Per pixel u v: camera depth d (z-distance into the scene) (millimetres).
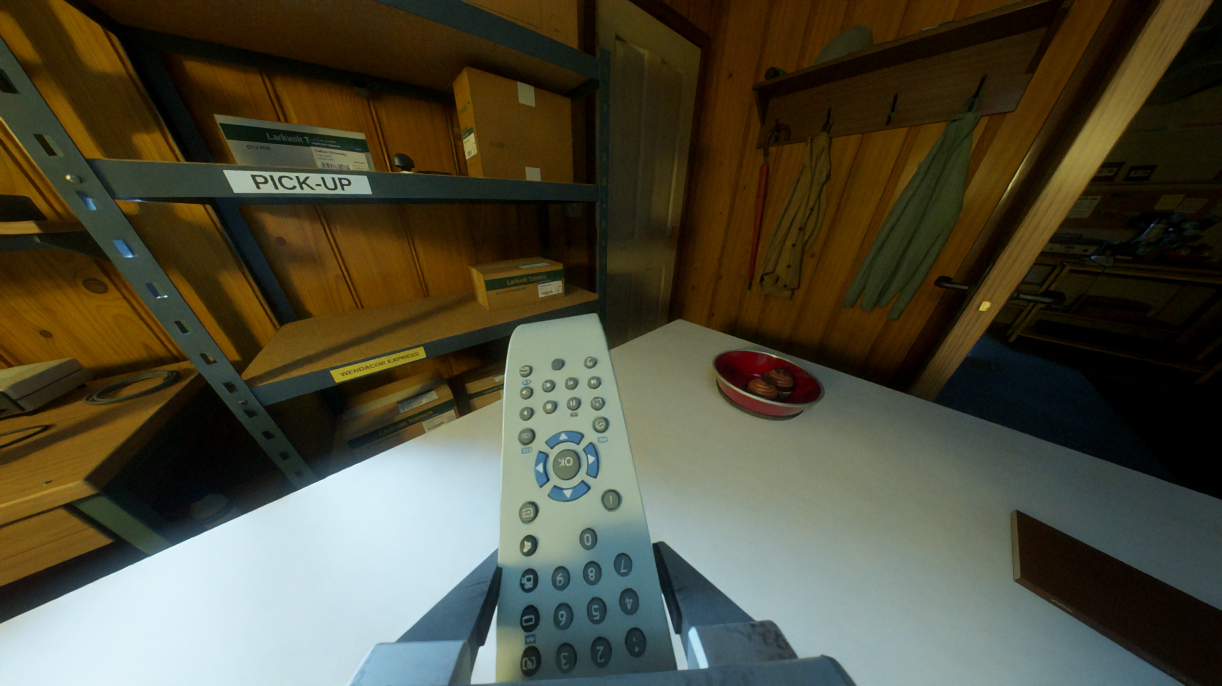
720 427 483
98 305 538
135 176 313
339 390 876
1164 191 2050
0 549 302
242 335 692
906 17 912
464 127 659
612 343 1731
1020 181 825
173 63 499
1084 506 336
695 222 1799
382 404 750
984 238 911
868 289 1116
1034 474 382
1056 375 1926
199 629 238
